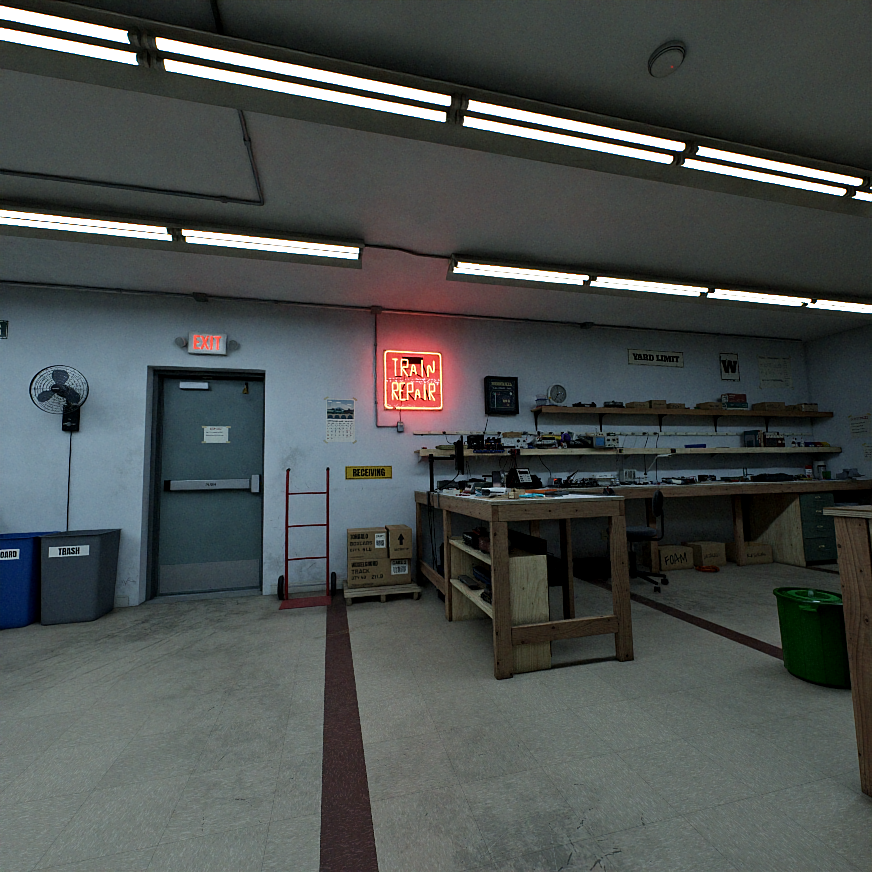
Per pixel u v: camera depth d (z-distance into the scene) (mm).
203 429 4082
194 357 3884
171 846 1211
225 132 2062
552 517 2304
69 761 1592
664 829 1233
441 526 4293
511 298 4075
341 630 2903
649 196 2610
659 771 1471
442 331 4483
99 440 3646
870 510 1328
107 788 1447
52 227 2637
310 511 4005
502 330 4651
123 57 1596
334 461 4099
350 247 3027
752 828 1229
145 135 2070
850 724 1717
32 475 3509
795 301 4175
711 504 5107
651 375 5067
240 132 2064
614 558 2373
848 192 2475
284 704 1963
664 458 5005
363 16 1557
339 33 1615
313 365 4133
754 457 5327
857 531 1368
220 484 4008
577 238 3059
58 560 3177
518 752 1588
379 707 1920
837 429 5327
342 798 1379
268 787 1435
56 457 3561
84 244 3000
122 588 3589
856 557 1371
